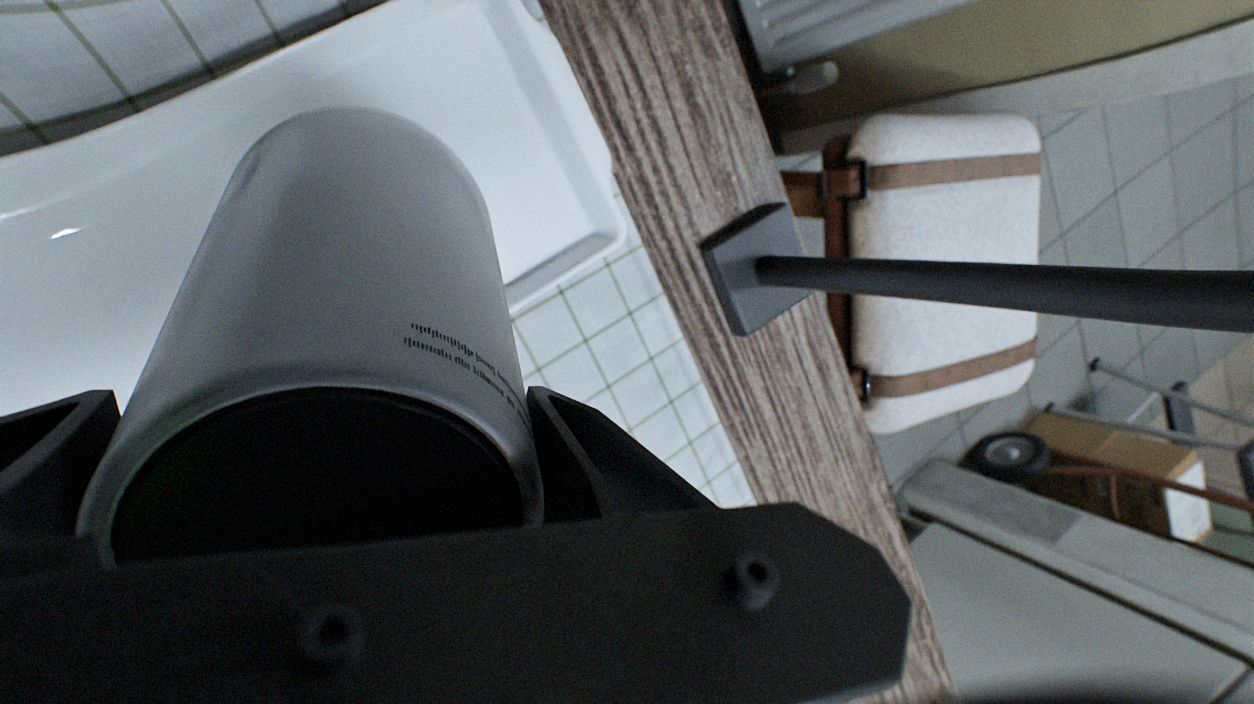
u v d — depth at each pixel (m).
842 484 0.449
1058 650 1.292
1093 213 2.020
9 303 0.234
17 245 0.233
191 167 0.251
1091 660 1.253
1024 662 1.299
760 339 0.399
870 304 0.801
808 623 0.062
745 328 0.378
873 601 0.066
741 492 0.409
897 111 1.158
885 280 0.291
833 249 0.847
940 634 1.432
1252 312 0.180
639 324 0.359
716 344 0.385
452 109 0.291
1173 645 1.231
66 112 0.239
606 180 0.310
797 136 1.398
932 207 0.770
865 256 0.791
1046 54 0.911
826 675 0.058
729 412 0.397
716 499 0.401
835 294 0.859
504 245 0.310
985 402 1.913
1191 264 2.322
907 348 0.800
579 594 0.058
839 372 0.433
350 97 0.272
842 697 0.057
